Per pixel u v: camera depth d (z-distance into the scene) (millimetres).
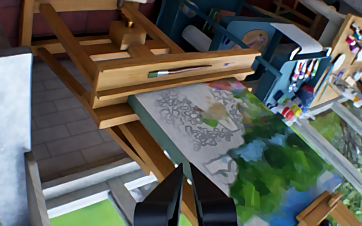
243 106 930
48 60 1236
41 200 592
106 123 771
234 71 1051
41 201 592
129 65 743
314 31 1867
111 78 747
